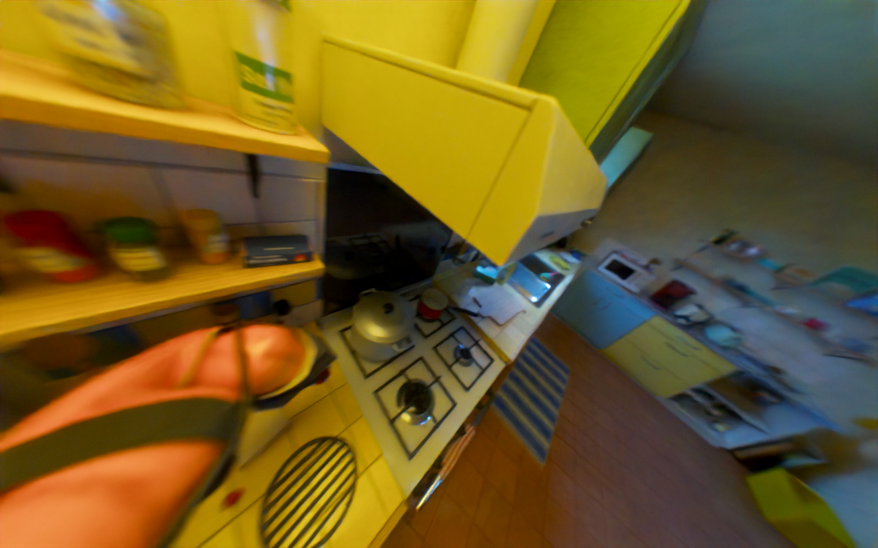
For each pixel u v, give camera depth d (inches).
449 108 7.75
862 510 62.31
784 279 69.61
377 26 14.57
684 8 17.67
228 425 6.29
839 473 70.00
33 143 9.28
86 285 10.65
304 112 14.81
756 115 62.35
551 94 25.18
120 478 4.54
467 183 7.88
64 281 10.28
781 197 71.55
